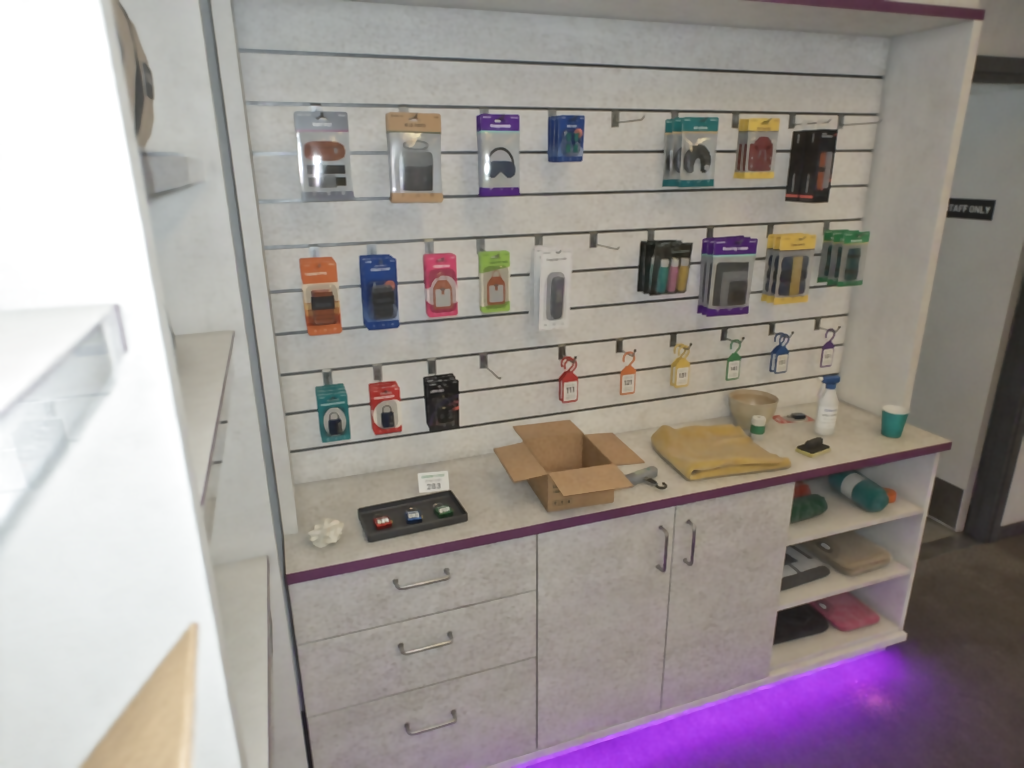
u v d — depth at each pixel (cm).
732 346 229.8
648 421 226.9
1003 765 202.1
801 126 213.2
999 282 294.3
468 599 169.5
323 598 155.2
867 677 237.2
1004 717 219.5
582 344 209.2
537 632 180.9
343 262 176.9
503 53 175.1
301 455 188.6
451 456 205.0
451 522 167.7
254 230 141.4
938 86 201.8
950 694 229.2
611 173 195.6
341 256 176.3
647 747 209.8
